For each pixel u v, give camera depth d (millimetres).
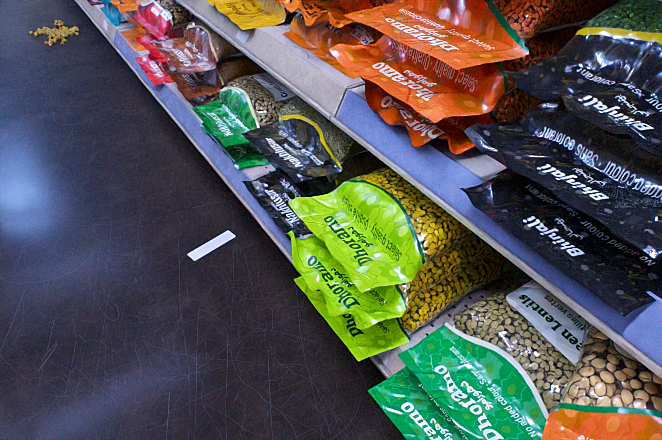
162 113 1247
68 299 806
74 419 655
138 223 941
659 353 324
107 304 797
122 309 789
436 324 574
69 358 724
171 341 743
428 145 465
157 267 856
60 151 1126
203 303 796
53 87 1359
